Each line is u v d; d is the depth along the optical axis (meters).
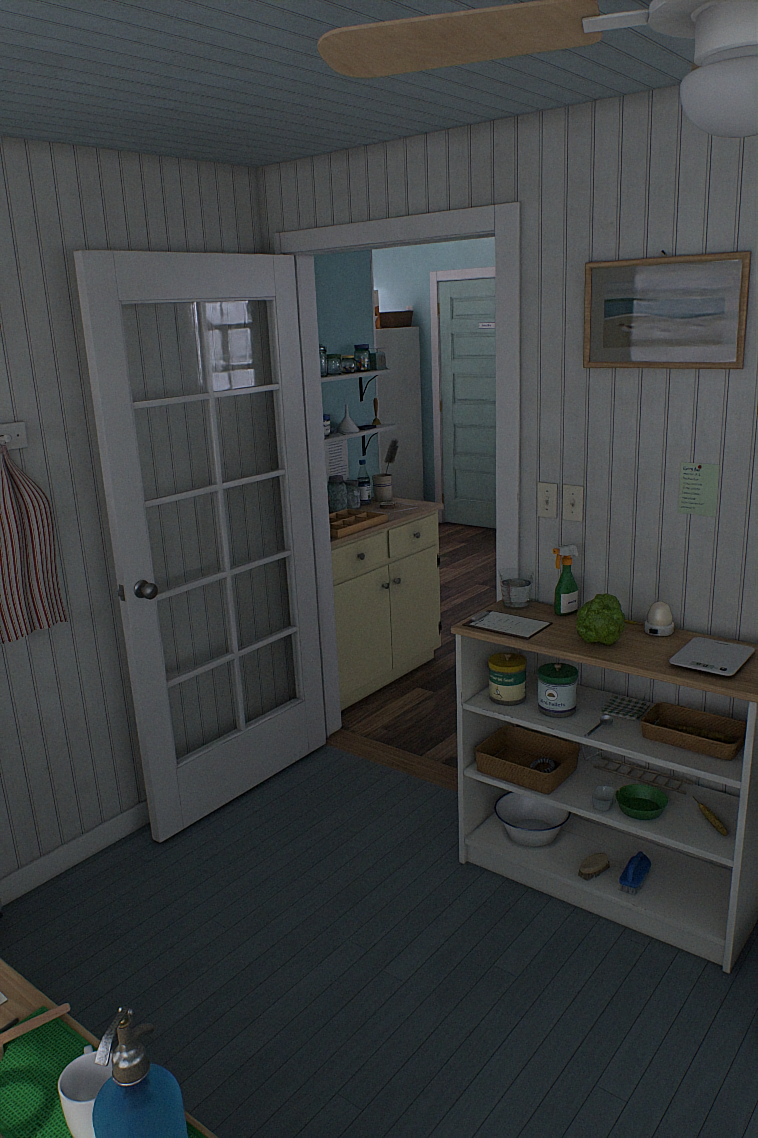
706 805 2.534
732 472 2.380
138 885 2.864
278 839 3.086
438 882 2.812
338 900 2.748
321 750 3.707
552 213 2.517
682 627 2.588
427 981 2.395
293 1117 1.998
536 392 2.697
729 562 2.449
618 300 2.451
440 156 2.697
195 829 3.169
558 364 2.626
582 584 2.766
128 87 2.006
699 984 2.332
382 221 2.876
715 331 2.307
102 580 2.926
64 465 2.750
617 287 2.444
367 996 2.351
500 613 2.740
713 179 2.220
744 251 2.218
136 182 2.799
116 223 2.765
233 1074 2.121
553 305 2.588
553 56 1.917
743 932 2.425
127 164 2.763
